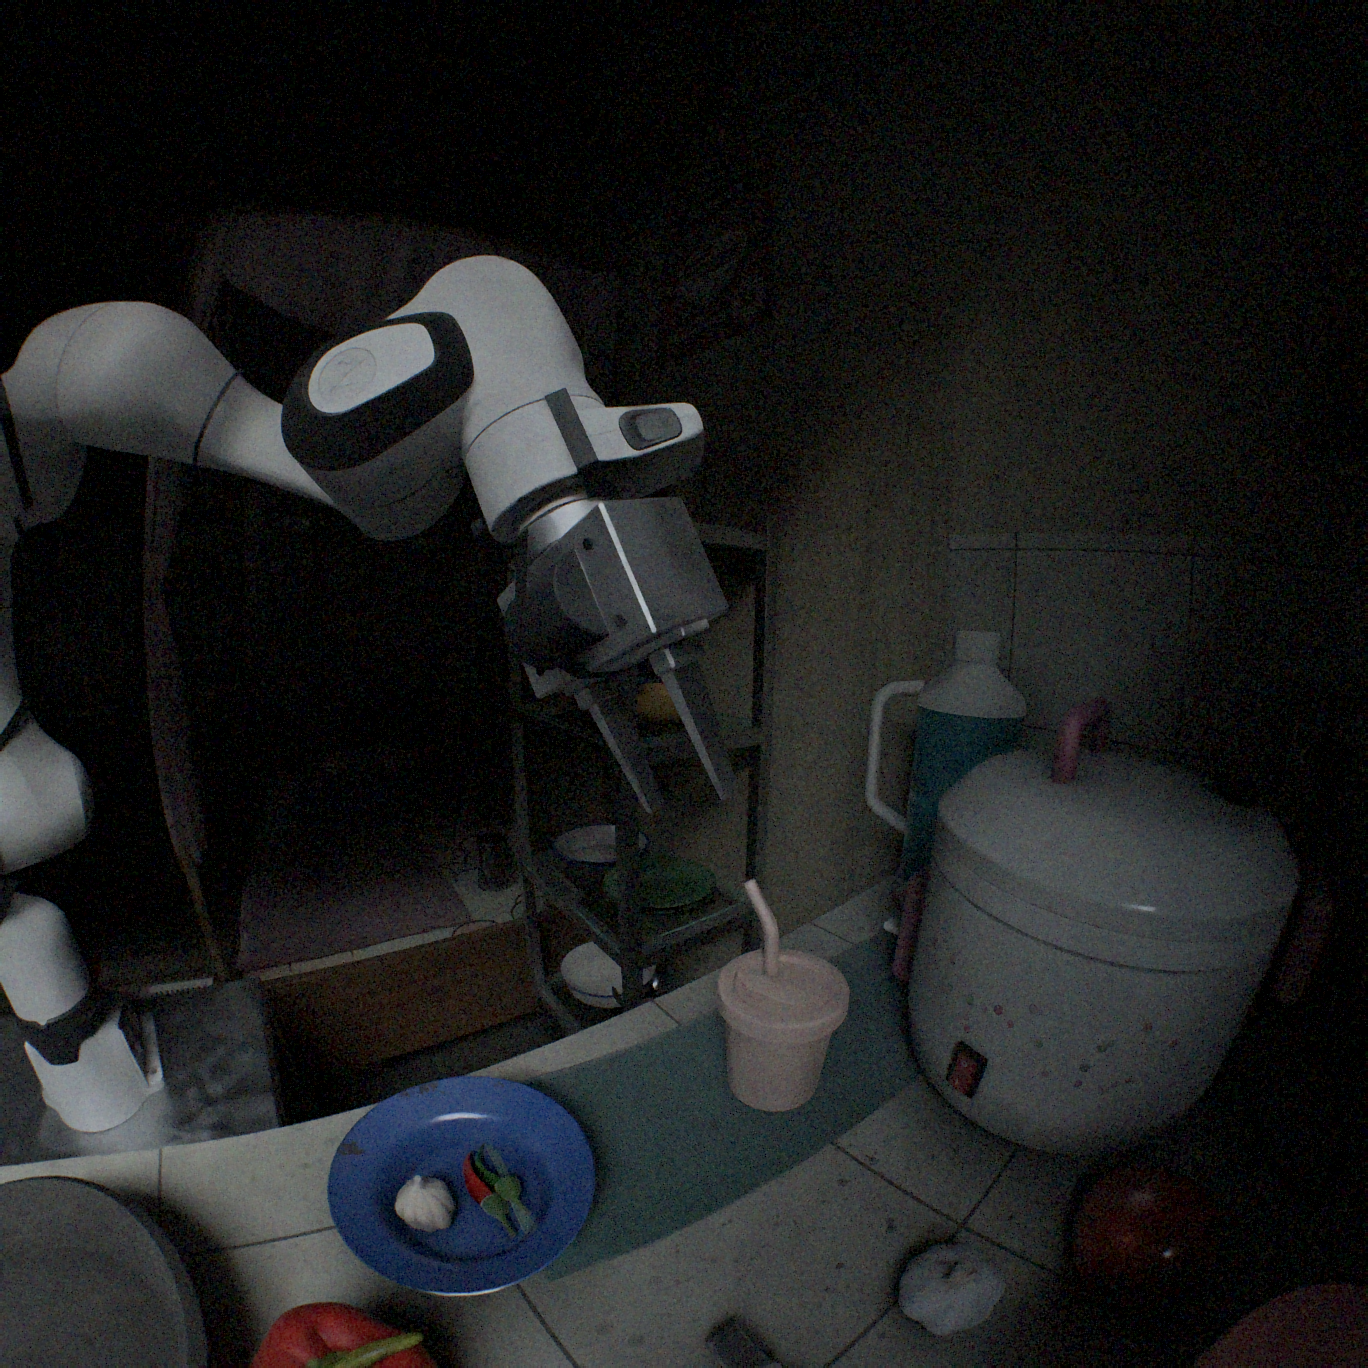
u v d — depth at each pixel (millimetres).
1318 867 207
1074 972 219
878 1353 140
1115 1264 135
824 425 745
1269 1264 100
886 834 748
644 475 298
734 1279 191
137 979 1113
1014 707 497
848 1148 276
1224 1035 191
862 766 770
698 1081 335
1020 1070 239
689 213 891
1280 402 299
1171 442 405
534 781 1729
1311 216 184
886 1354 139
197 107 523
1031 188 423
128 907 1459
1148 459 429
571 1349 144
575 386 261
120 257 742
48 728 1649
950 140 472
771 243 752
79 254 773
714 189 826
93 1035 278
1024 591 559
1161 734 457
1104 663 499
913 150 519
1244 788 227
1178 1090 196
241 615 2774
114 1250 83
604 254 1152
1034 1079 233
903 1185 243
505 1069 334
